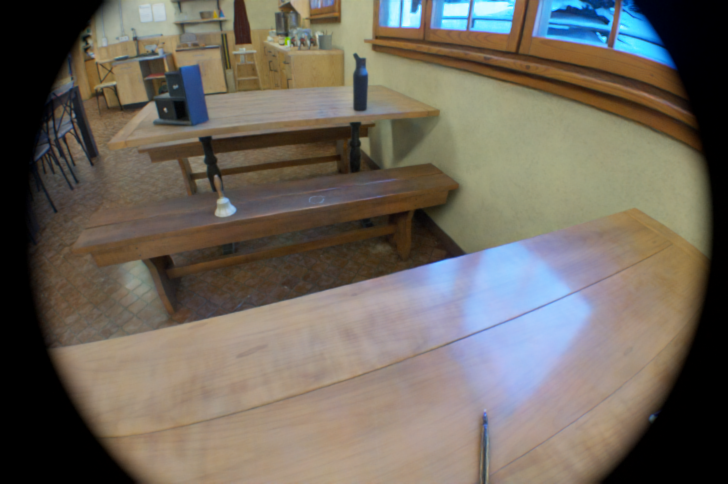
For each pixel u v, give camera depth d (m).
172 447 0.274
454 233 1.682
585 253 0.568
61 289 1.360
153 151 1.837
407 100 1.674
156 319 1.274
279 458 0.278
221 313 1.330
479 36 1.175
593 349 0.387
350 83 2.842
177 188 2.307
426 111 1.490
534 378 0.355
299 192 1.356
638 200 0.769
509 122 1.175
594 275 0.514
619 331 0.410
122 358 0.352
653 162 0.710
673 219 0.681
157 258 1.218
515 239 1.262
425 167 1.636
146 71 4.708
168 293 1.269
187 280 1.488
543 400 0.331
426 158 1.818
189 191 2.079
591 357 0.376
